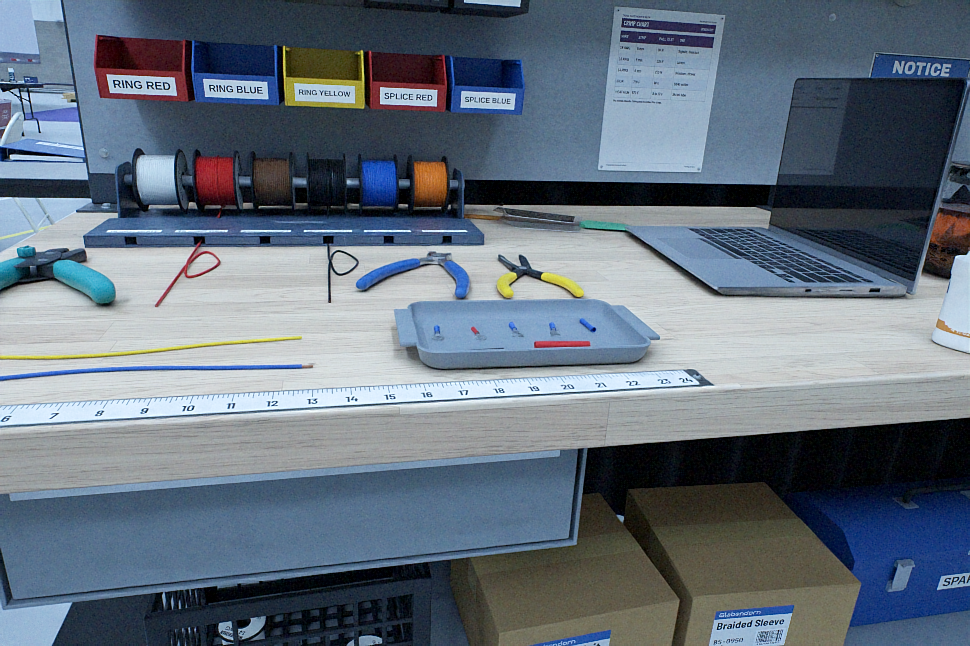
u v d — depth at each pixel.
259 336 0.542
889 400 0.533
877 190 0.784
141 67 0.940
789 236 0.964
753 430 0.512
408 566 1.016
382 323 0.584
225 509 0.513
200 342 0.524
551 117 1.111
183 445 0.414
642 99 1.132
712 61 1.136
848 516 1.166
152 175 0.909
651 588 0.999
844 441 1.726
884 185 0.772
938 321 0.600
